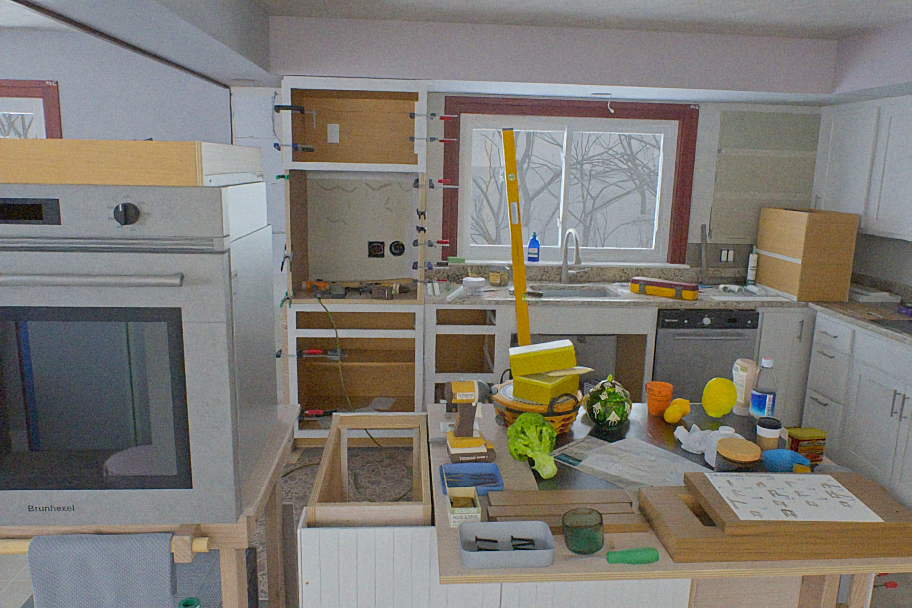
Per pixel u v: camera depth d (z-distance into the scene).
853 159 4.073
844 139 4.159
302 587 1.514
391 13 3.326
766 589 1.707
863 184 3.969
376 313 4.407
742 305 3.927
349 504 1.587
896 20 3.157
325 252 4.370
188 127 4.155
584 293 4.351
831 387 3.749
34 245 1.266
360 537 1.492
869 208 3.947
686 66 3.631
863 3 2.864
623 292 4.126
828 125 4.308
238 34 2.837
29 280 1.213
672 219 4.510
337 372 4.468
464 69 3.553
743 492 1.468
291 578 2.221
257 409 1.730
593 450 1.875
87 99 4.079
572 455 1.840
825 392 3.799
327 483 1.817
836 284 3.988
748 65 3.654
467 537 1.407
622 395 1.998
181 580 1.852
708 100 4.241
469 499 1.534
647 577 1.320
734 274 4.577
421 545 1.507
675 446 1.918
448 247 4.405
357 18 3.461
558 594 1.557
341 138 4.170
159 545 1.430
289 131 3.562
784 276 4.122
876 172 3.857
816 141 4.455
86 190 1.247
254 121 4.176
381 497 3.445
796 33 3.530
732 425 2.086
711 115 4.371
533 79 3.588
